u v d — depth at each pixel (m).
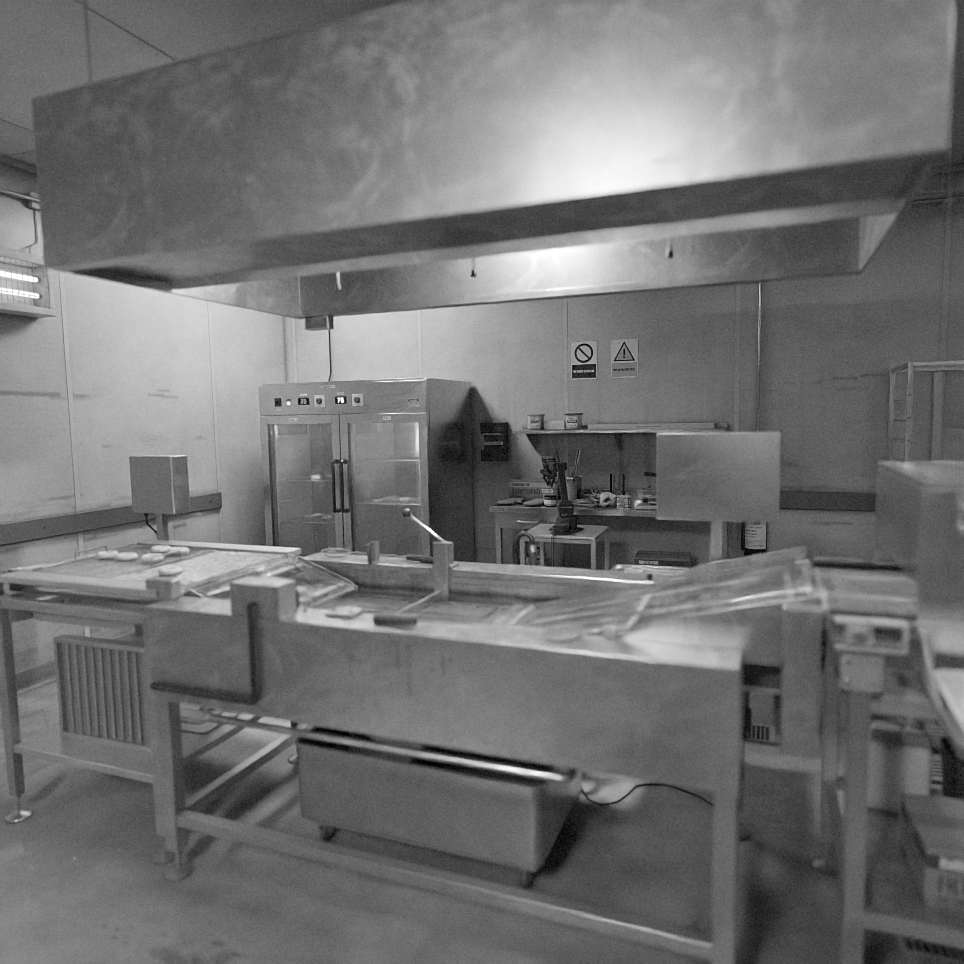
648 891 2.271
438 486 5.084
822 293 4.682
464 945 2.052
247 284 2.919
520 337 5.463
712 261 2.589
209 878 2.375
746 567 2.350
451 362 5.691
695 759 1.697
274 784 2.983
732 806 1.685
